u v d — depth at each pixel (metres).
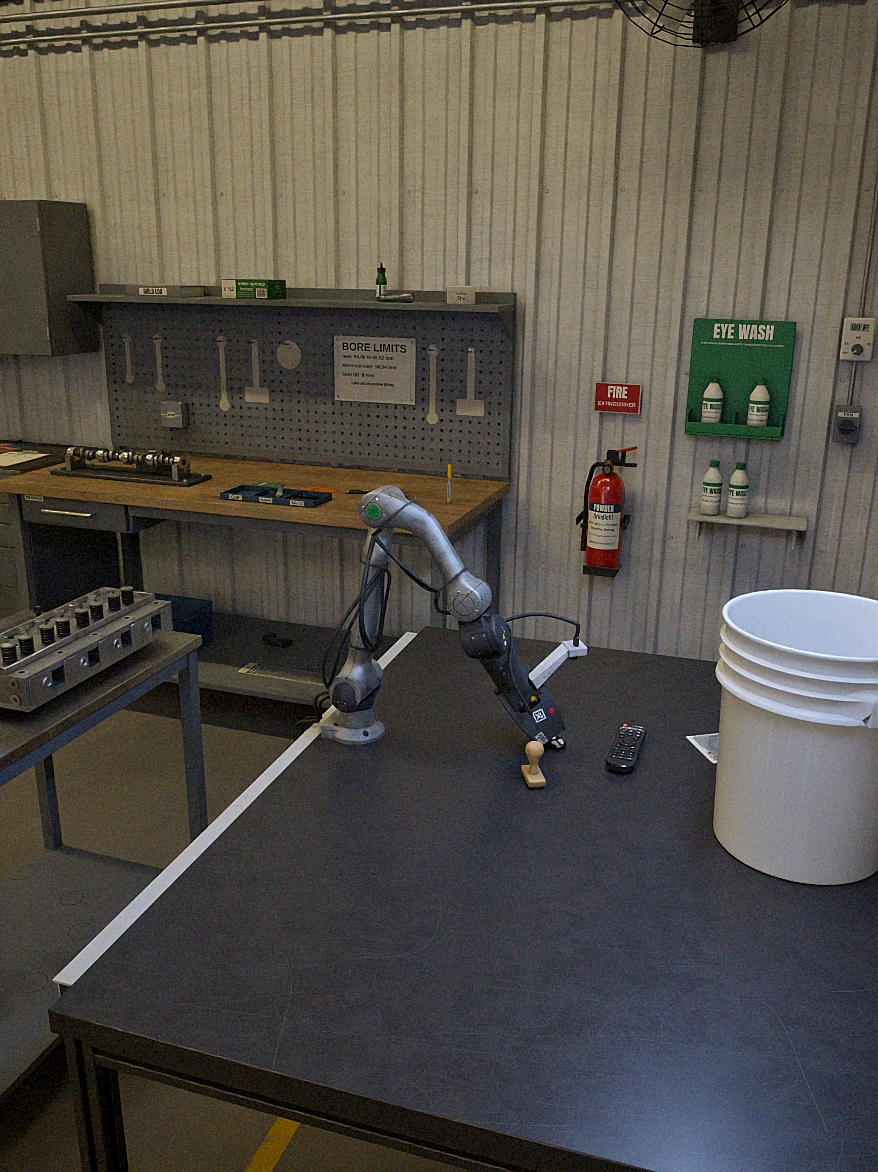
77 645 2.072
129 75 3.945
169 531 4.506
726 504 3.670
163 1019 1.196
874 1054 1.156
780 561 3.658
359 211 3.806
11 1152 1.994
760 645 1.414
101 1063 1.222
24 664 1.963
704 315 3.503
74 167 4.145
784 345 3.422
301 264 3.942
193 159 3.962
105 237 4.181
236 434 4.194
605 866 1.518
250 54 3.769
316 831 1.600
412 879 1.479
